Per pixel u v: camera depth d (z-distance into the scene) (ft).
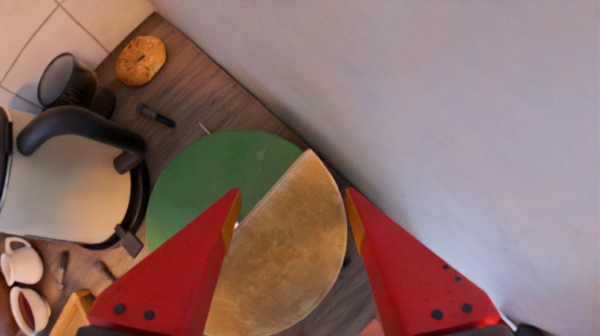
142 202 1.077
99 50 1.202
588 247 0.252
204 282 0.315
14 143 0.488
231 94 1.225
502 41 0.204
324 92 0.638
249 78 1.061
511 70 0.219
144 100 1.226
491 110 0.284
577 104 0.171
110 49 1.266
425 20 0.262
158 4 1.189
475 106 0.303
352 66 0.457
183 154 0.879
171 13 1.141
